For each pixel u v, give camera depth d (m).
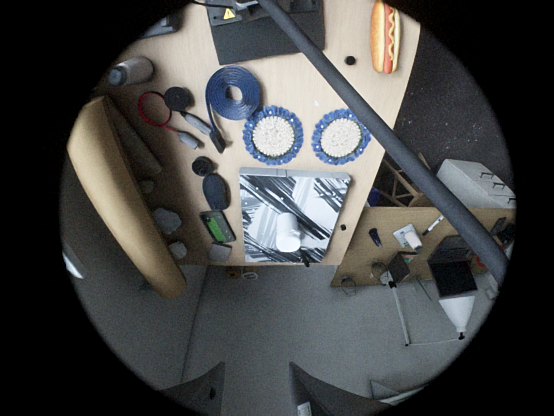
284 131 0.480
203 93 0.414
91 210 0.431
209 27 0.332
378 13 0.296
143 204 0.427
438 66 1.077
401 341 1.049
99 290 0.440
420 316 1.165
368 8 0.316
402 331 1.095
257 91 0.414
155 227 0.478
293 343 1.039
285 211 0.600
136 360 0.539
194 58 0.367
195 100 0.422
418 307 1.213
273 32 0.337
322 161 0.540
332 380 0.901
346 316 1.168
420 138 1.412
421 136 1.401
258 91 0.419
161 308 0.753
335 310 1.196
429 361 0.946
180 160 0.515
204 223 0.655
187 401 0.055
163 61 0.363
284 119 0.460
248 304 1.198
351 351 1.013
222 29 0.327
